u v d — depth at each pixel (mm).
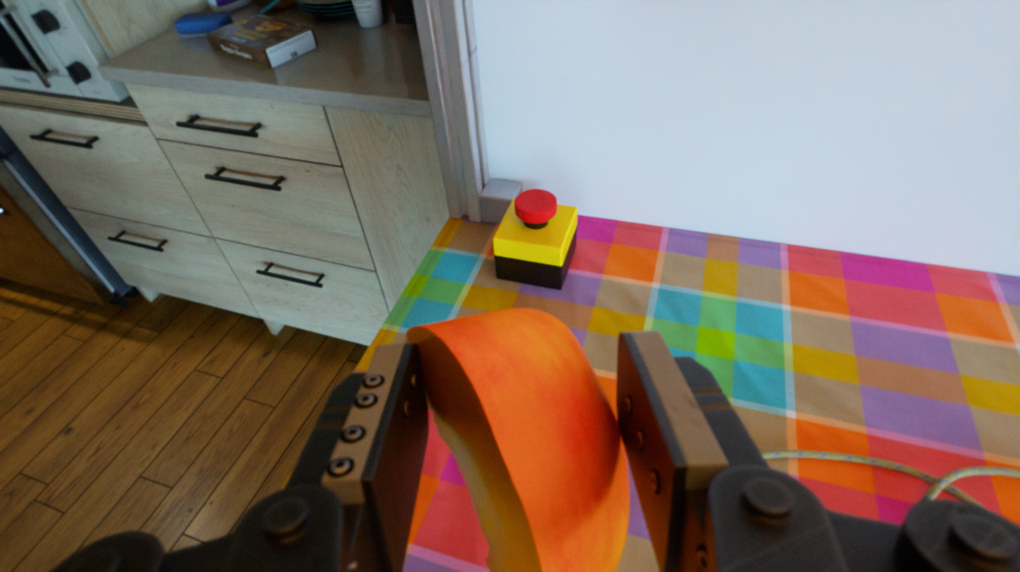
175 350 1749
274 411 1559
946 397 421
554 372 90
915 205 486
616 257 558
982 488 371
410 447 91
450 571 357
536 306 517
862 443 399
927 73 412
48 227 1594
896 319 477
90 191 1490
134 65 1070
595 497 88
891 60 414
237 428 1528
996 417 406
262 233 1353
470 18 482
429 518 382
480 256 573
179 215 1423
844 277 517
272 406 1572
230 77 997
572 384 92
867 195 493
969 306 482
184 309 1881
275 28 1060
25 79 1267
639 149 531
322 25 1157
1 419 1605
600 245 572
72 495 1418
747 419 419
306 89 942
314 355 1695
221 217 1365
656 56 465
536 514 81
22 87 1294
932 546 53
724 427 78
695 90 475
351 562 64
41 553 1317
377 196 1120
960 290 496
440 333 89
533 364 88
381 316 1436
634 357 89
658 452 75
